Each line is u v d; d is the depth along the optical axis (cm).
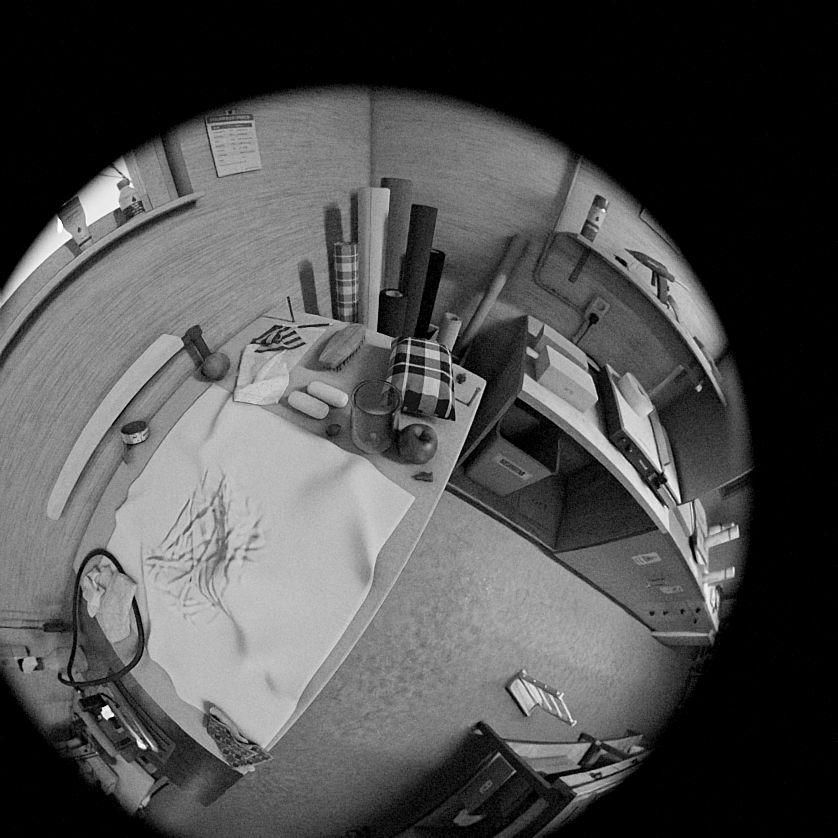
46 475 22.5
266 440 44.2
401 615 110.8
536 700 79.4
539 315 65.5
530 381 51.3
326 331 56.8
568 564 105.8
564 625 98.9
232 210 27.0
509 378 69.0
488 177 23.9
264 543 37.2
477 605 110.4
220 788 15.7
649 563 50.0
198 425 46.0
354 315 72.5
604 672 75.1
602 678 73.2
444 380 39.0
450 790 45.7
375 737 82.4
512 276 58.5
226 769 19.1
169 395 51.1
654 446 35.5
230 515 36.9
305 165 25.1
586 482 101.9
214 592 31.4
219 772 18.3
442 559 120.8
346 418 45.7
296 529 38.0
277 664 28.6
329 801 56.9
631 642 77.9
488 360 104.5
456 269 70.8
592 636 91.1
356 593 34.3
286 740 80.3
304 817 46.1
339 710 90.4
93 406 30.5
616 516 67.3
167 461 43.2
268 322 60.3
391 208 45.2
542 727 69.1
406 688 95.0
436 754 73.8
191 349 49.4
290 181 28.5
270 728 24.8
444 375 39.3
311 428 45.0
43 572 22.4
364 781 66.6
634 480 40.2
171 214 16.9
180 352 46.7
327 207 45.8
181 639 30.1
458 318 69.8
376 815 48.8
